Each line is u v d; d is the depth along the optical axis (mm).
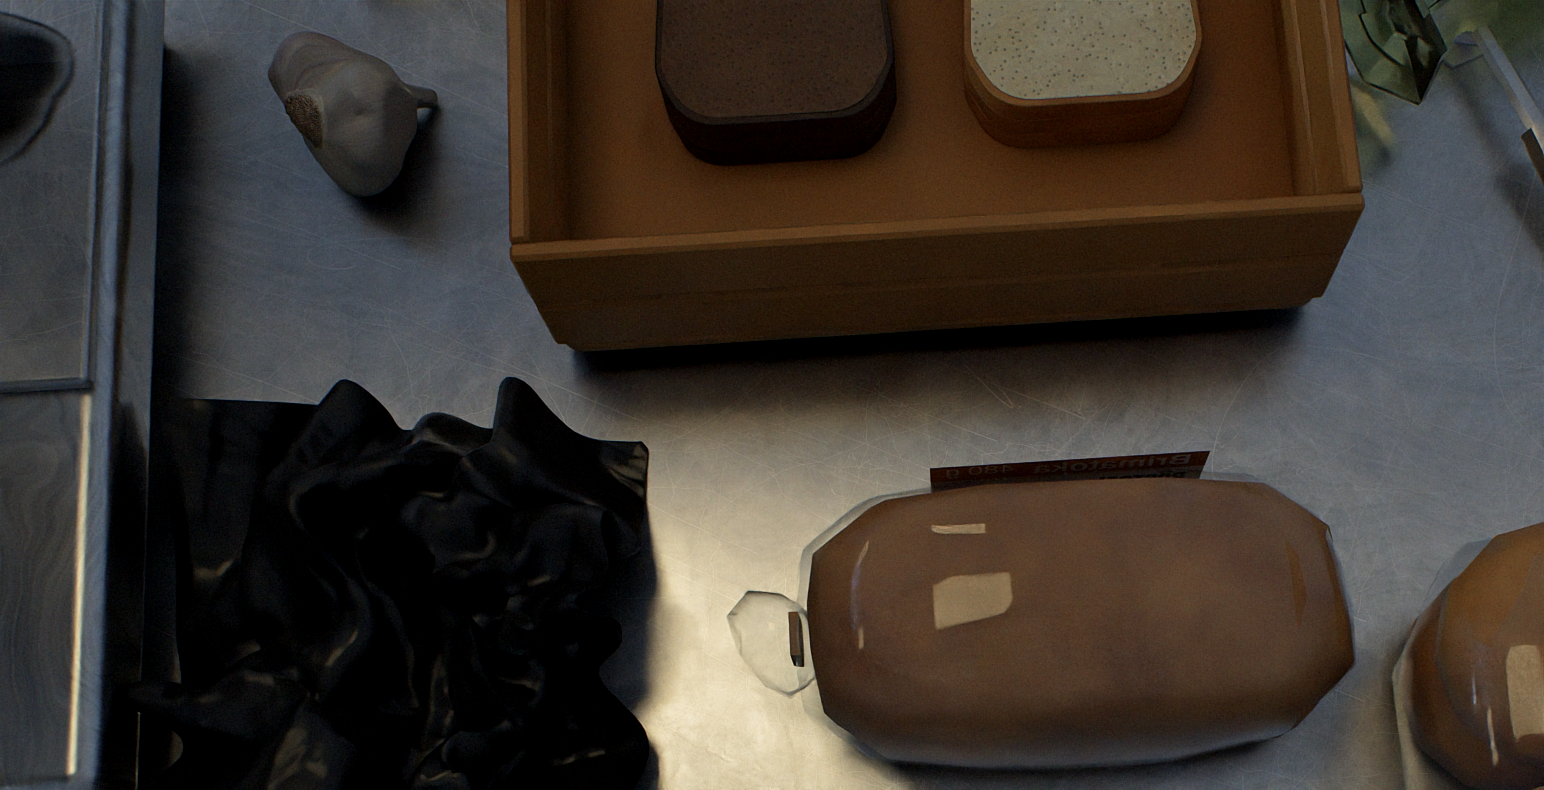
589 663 620
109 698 604
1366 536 673
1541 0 723
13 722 592
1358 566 670
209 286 695
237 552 666
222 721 601
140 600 632
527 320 692
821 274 626
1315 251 634
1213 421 683
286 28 720
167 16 721
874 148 688
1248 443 681
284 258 697
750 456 679
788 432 682
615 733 639
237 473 663
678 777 652
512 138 609
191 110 711
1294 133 676
